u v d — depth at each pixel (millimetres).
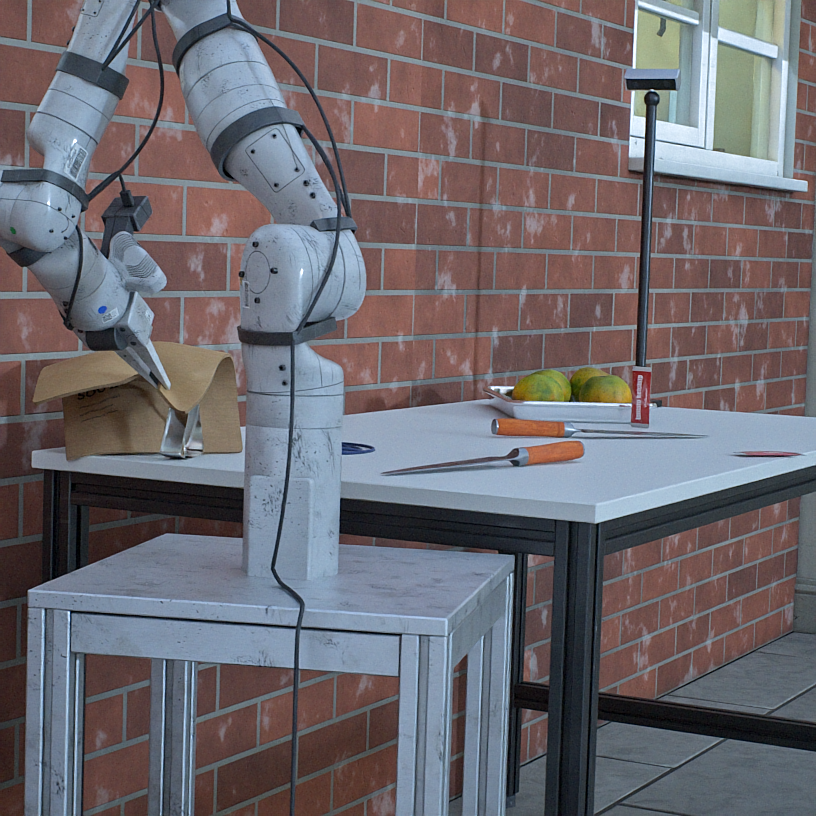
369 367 3238
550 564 3927
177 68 2048
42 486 2521
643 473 2372
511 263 3680
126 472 2339
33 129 2044
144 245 2677
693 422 3134
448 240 3453
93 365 2364
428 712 1733
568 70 3846
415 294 3360
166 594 1797
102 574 1893
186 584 1853
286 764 3092
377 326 3253
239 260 2882
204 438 2430
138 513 2706
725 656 4893
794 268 5170
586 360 4016
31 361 2485
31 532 2508
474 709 2080
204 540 2131
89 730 2641
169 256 2729
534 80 3715
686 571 4610
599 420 3061
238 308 2888
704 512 2390
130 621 1783
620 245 4132
